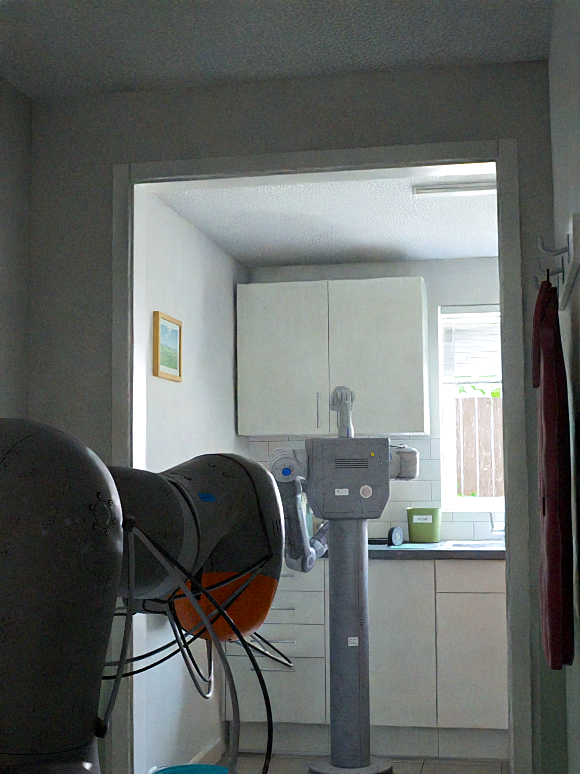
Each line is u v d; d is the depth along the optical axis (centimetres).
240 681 485.8
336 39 264.9
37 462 91.7
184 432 442.4
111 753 285.3
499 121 279.7
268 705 89.0
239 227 467.8
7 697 89.6
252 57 276.0
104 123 300.5
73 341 297.4
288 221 457.5
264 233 480.0
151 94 298.5
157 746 398.5
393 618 475.1
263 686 89.7
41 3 242.2
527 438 272.5
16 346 292.2
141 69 283.3
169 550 112.2
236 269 534.6
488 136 280.0
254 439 551.5
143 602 164.7
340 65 282.0
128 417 291.3
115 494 97.5
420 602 473.4
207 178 293.5
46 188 302.4
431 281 541.2
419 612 473.2
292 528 431.7
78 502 92.1
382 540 504.5
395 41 266.3
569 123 201.1
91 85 294.5
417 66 283.0
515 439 271.5
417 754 475.1
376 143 285.5
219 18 251.8
